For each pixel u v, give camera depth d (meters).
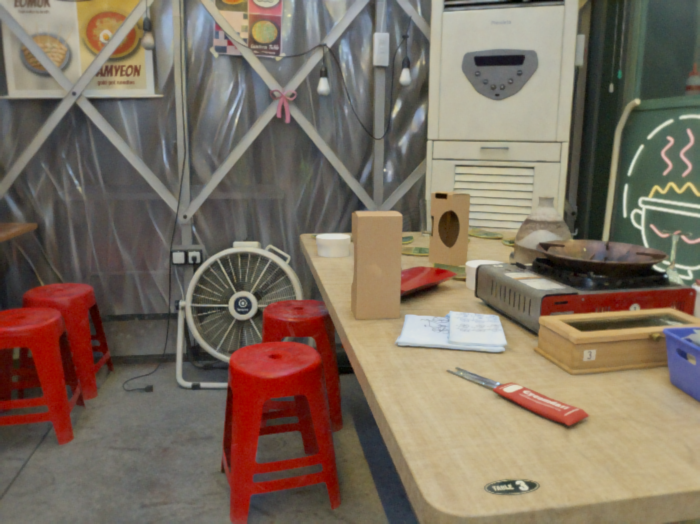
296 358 1.786
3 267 3.061
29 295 2.463
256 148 4.241
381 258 1.188
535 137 2.427
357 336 1.103
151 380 2.723
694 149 2.313
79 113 3.989
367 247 1.179
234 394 1.700
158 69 4.018
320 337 2.216
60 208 4.096
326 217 4.432
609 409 0.800
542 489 0.610
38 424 2.268
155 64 4.008
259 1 2.751
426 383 0.887
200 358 2.974
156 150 4.127
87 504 1.766
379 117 2.878
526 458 0.672
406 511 1.765
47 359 2.087
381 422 0.804
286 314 2.248
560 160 2.416
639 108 2.632
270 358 1.775
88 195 3.173
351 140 4.344
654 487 0.612
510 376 0.916
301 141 4.284
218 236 4.325
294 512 1.753
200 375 2.794
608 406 0.810
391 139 4.393
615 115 2.838
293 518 1.724
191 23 3.992
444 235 1.844
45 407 2.417
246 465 1.672
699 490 0.611
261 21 2.771
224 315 2.659
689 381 0.833
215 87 4.106
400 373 0.925
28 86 2.633
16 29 2.522
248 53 2.710
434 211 1.777
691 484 0.616
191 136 4.147
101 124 2.665
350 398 2.563
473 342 1.026
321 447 1.735
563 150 2.397
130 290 4.297
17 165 2.628
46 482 1.875
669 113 2.451
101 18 2.623
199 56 4.046
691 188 2.337
